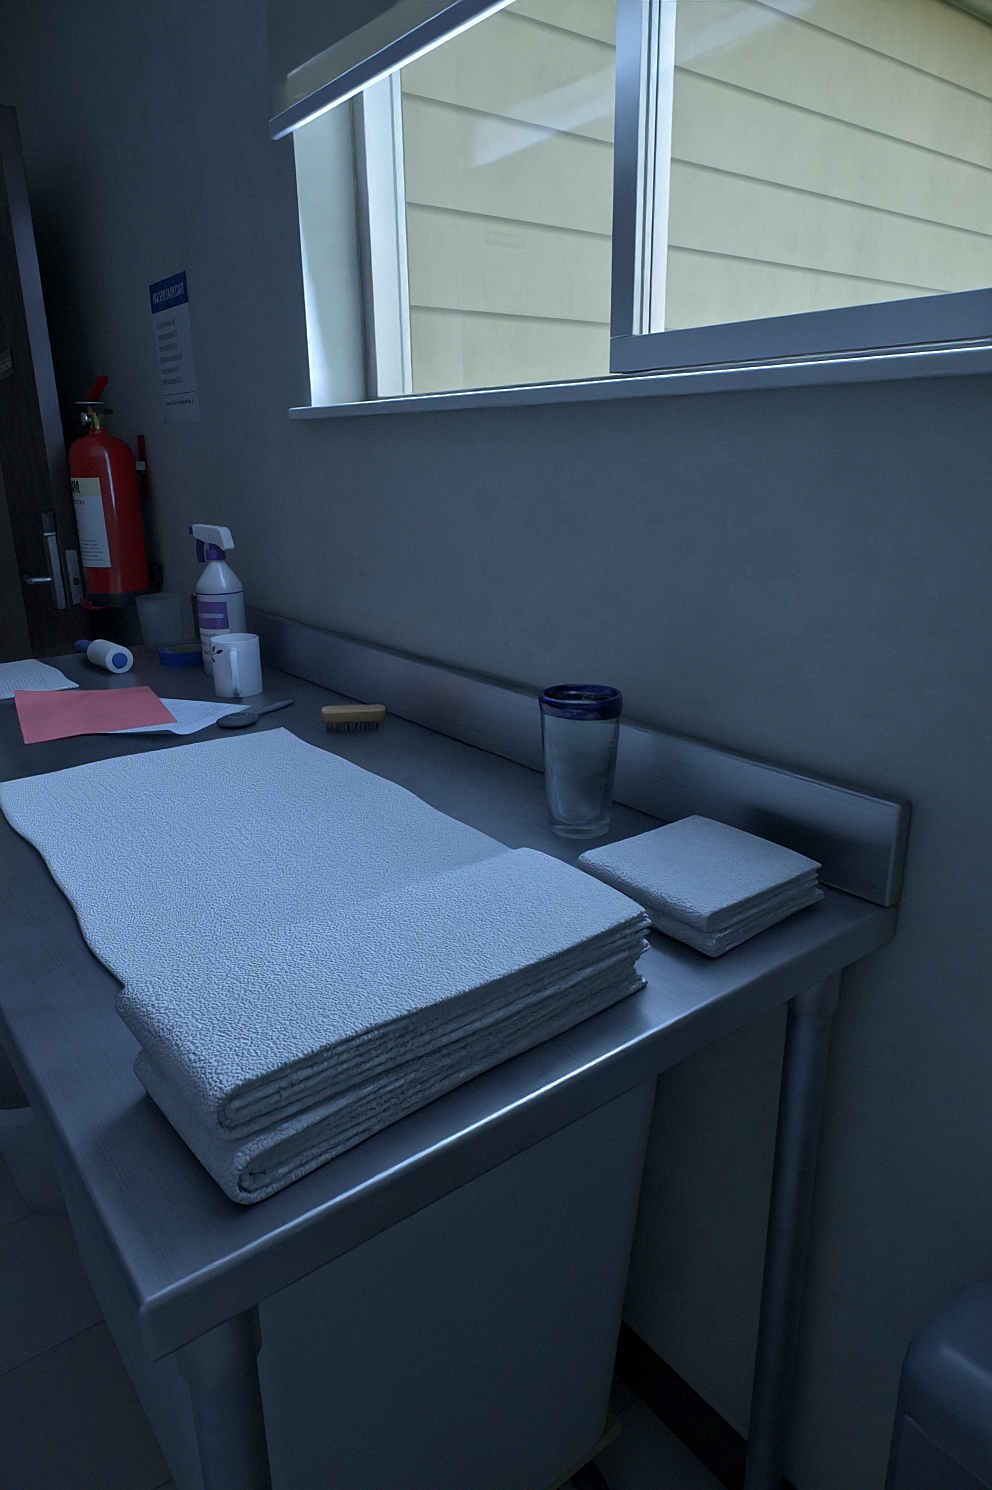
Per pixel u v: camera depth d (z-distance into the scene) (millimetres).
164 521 2219
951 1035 854
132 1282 481
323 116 1458
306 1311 756
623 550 1059
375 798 1125
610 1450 1283
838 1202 998
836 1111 976
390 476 1409
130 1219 519
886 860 842
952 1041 854
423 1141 575
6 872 952
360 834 1023
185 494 2080
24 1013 712
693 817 954
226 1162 518
